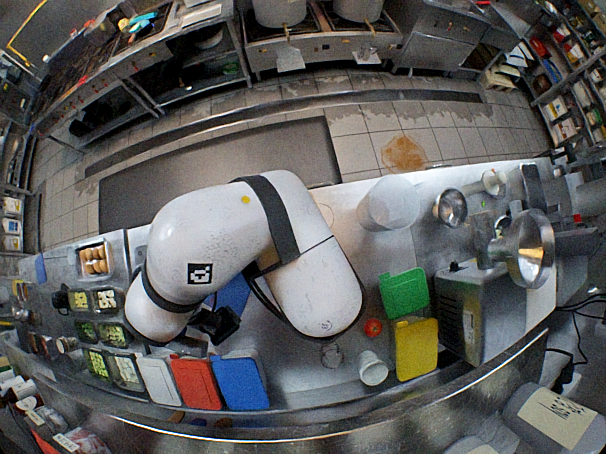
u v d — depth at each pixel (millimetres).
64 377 508
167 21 911
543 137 1651
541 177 708
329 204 698
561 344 297
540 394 109
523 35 1248
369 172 1587
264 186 182
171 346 310
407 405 168
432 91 1688
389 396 504
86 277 667
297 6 1075
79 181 1625
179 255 131
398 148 1611
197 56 1215
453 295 525
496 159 1603
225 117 1660
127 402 499
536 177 633
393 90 1683
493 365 165
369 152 1607
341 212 695
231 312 485
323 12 1315
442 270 625
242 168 1596
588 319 272
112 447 138
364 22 1231
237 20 1261
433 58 1403
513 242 321
